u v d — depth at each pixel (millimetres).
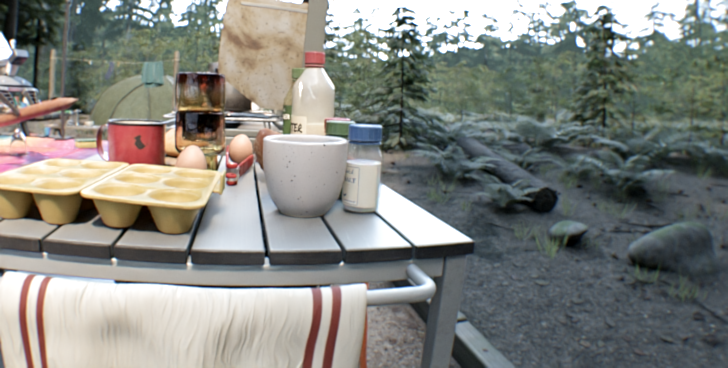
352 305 266
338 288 273
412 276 313
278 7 902
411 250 323
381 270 327
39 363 236
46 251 285
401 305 1769
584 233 2278
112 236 312
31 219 327
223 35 886
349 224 386
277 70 909
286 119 726
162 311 248
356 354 263
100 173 406
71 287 245
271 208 436
